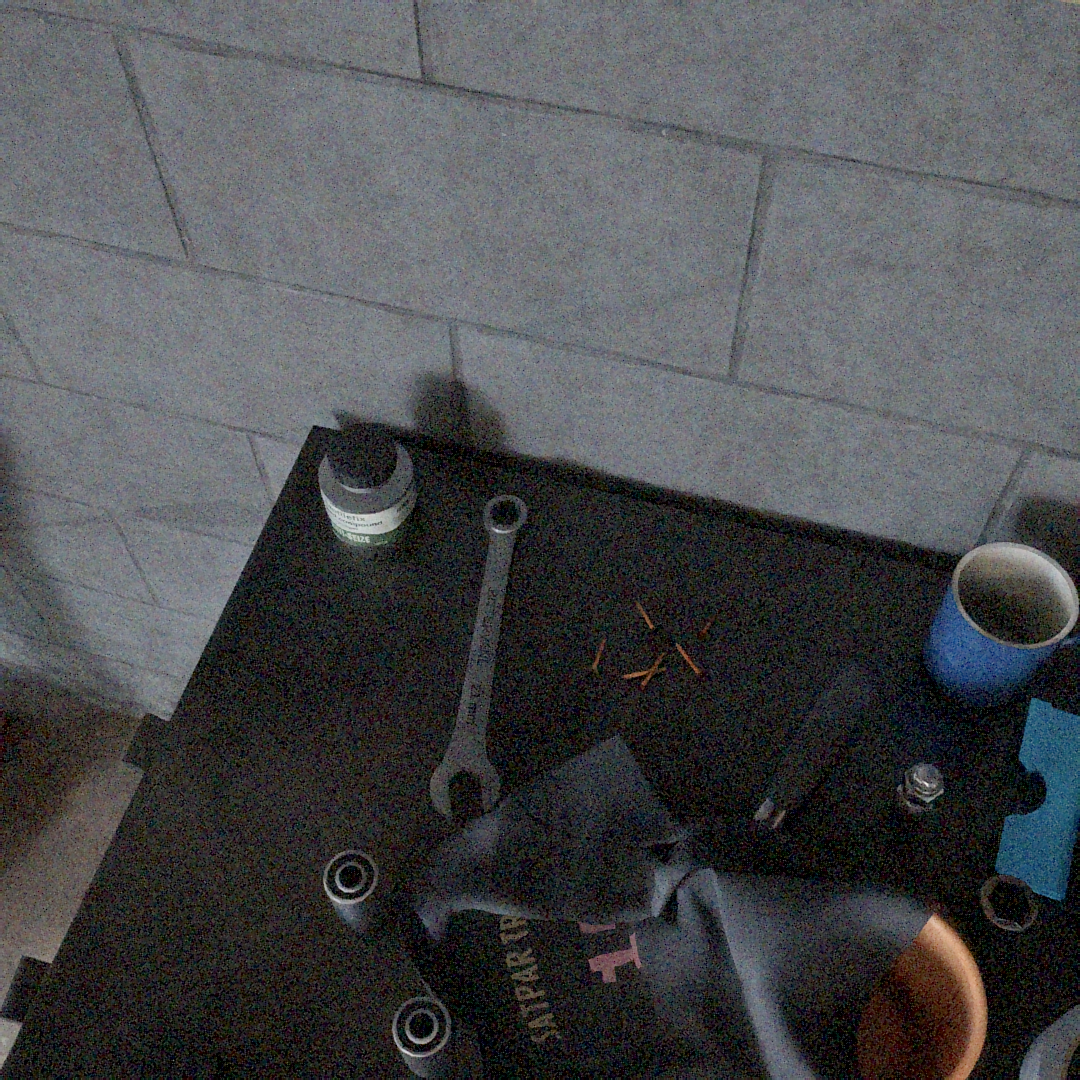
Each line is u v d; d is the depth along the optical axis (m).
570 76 0.724
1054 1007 0.801
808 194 0.744
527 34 0.709
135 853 0.863
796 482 0.969
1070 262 0.730
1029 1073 0.758
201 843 0.866
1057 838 0.843
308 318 0.976
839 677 0.901
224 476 1.213
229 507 1.261
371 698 0.922
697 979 0.785
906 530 0.978
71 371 1.137
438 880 0.846
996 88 0.654
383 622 0.955
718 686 0.922
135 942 0.832
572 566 0.978
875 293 0.791
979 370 0.819
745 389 0.899
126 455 1.235
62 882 1.751
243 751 0.901
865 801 0.874
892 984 0.796
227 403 1.107
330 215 0.875
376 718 0.913
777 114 0.705
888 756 0.892
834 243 0.768
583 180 0.784
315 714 0.916
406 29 0.730
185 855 0.862
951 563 0.996
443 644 0.944
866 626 0.946
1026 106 0.658
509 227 0.835
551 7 0.690
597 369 0.927
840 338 0.831
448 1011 0.768
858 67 0.667
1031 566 0.878
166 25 0.778
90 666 1.752
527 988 0.809
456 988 0.810
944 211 0.726
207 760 0.898
